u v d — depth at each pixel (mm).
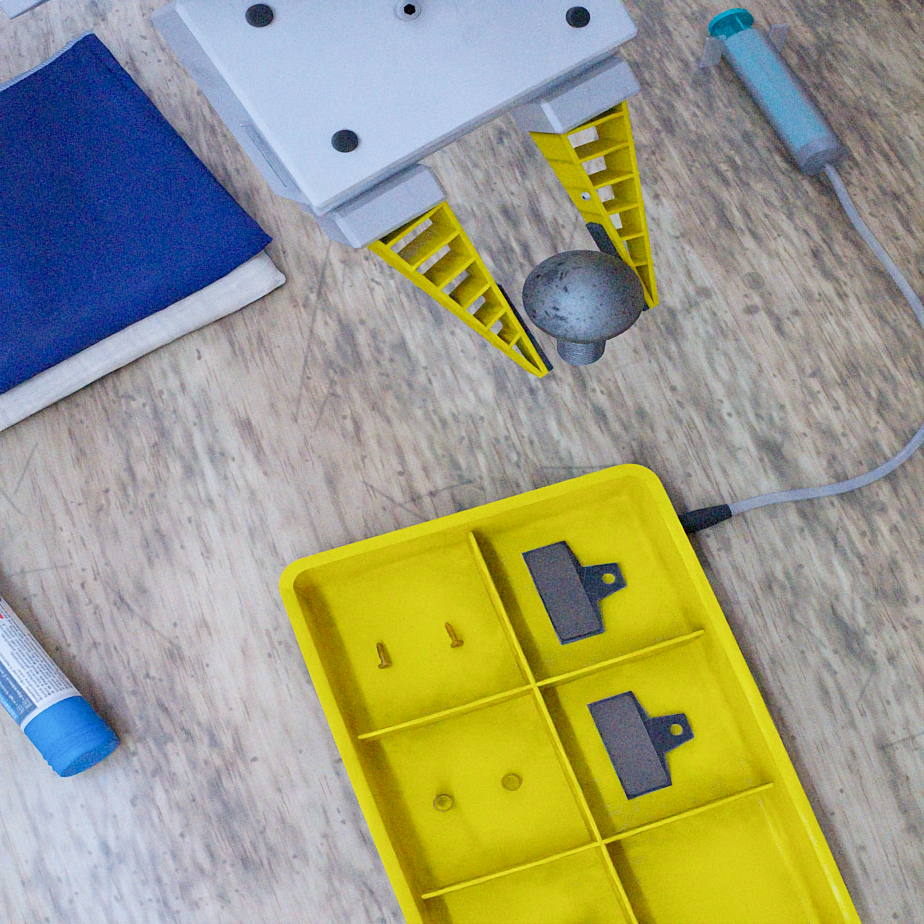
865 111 510
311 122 266
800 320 471
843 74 518
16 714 395
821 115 509
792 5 534
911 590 429
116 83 504
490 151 502
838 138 504
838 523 439
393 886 371
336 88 265
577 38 281
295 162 268
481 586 431
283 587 408
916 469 447
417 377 463
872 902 388
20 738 414
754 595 430
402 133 275
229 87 258
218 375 465
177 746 413
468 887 392
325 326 472
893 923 385
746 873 391
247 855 398
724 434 453
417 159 291
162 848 399
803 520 440
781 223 487
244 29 252
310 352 468
